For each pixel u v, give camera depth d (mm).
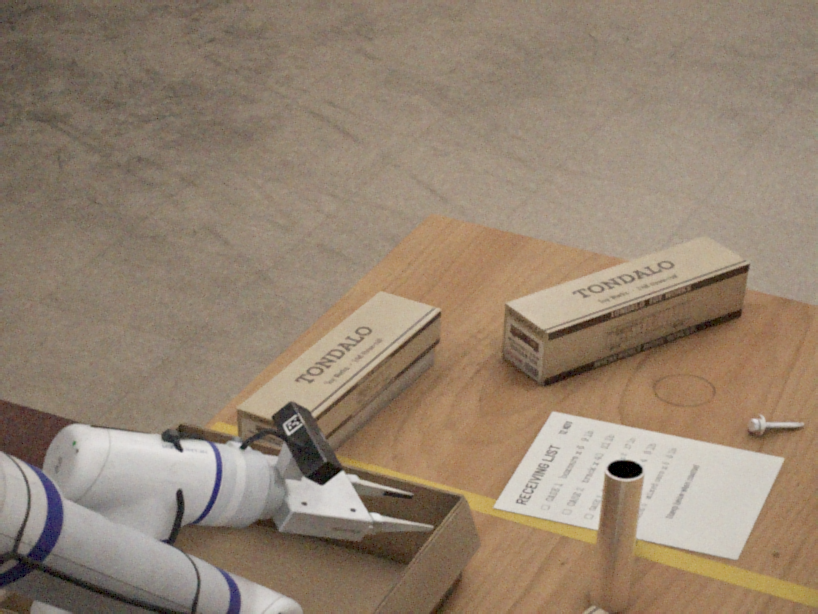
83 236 4438
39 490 1691
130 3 5281
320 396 2653
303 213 4517
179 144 4740
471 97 4921
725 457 2721
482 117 4848
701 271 2884
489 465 2706
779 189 4612
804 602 2507
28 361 4087
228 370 4070
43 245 4409
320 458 2163
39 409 3968
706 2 5314
